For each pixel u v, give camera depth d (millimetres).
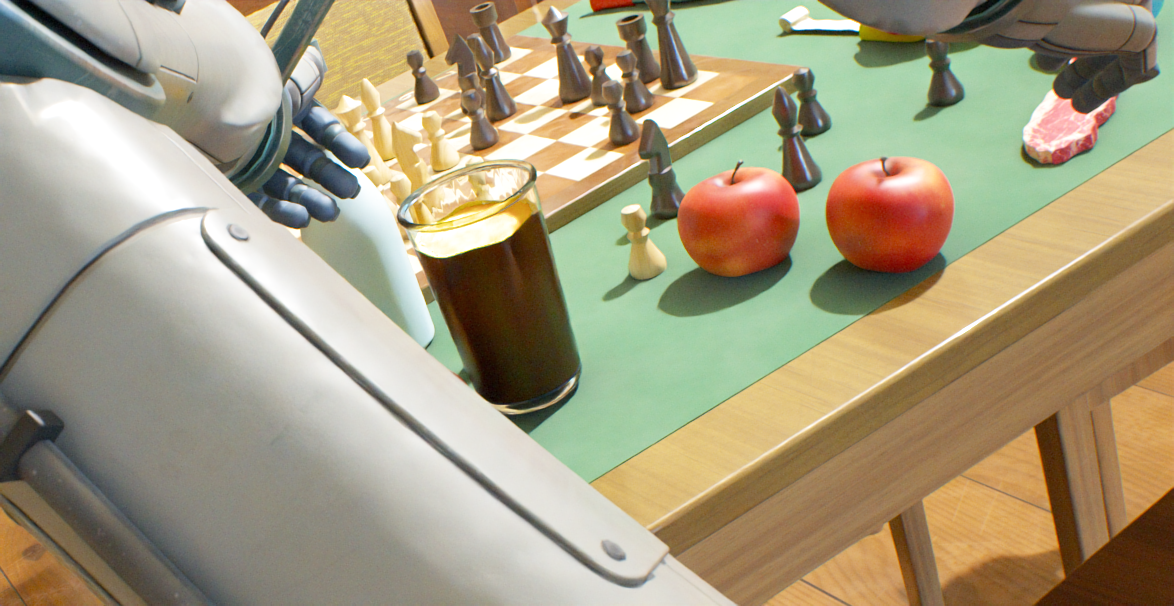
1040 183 933
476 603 228
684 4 1452
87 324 243
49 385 245
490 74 1304
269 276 249
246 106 604
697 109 1185
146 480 241
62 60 261
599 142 1198
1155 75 699
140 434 241
